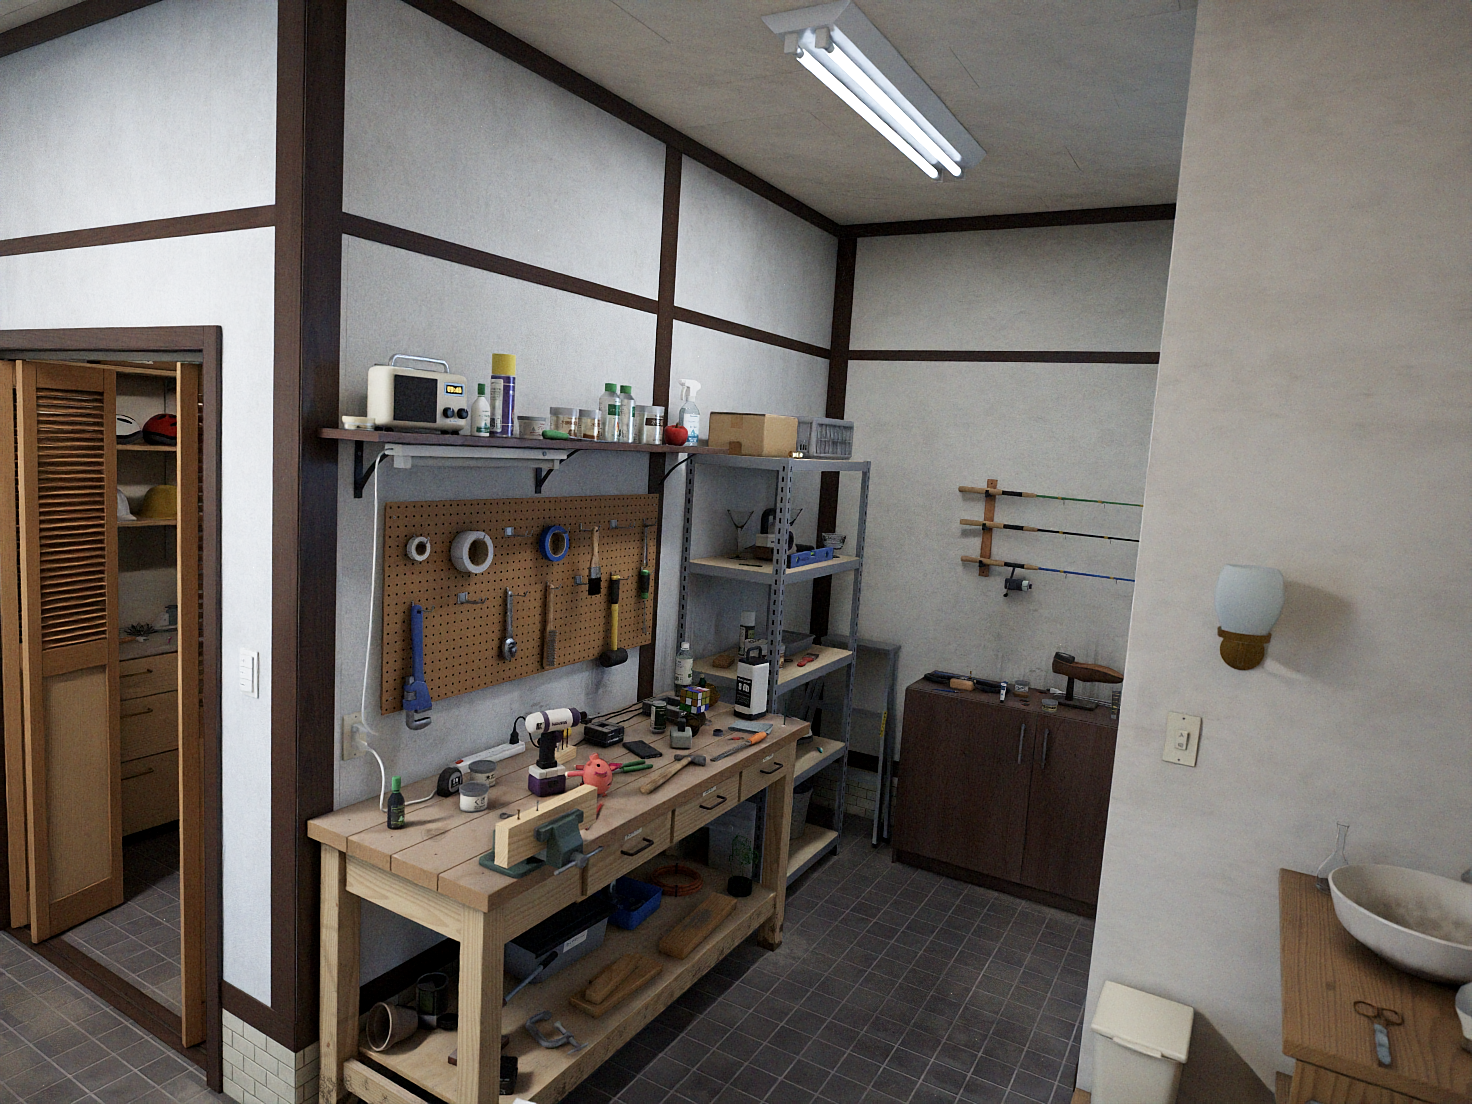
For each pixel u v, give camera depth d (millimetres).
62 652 3095
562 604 2988
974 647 4319
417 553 2449
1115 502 3918
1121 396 3925
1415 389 1893
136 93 2398
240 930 2404
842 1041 2886
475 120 2484
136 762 3811
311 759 2256
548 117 2720
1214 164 2050
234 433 2272
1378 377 1924
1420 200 1868
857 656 4624
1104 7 2182
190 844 2586
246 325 2219
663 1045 2814
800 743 4031
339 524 2258
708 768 2794
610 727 2949
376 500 2172
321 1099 2358
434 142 2375
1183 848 2175
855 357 4520
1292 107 1968
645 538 3320
